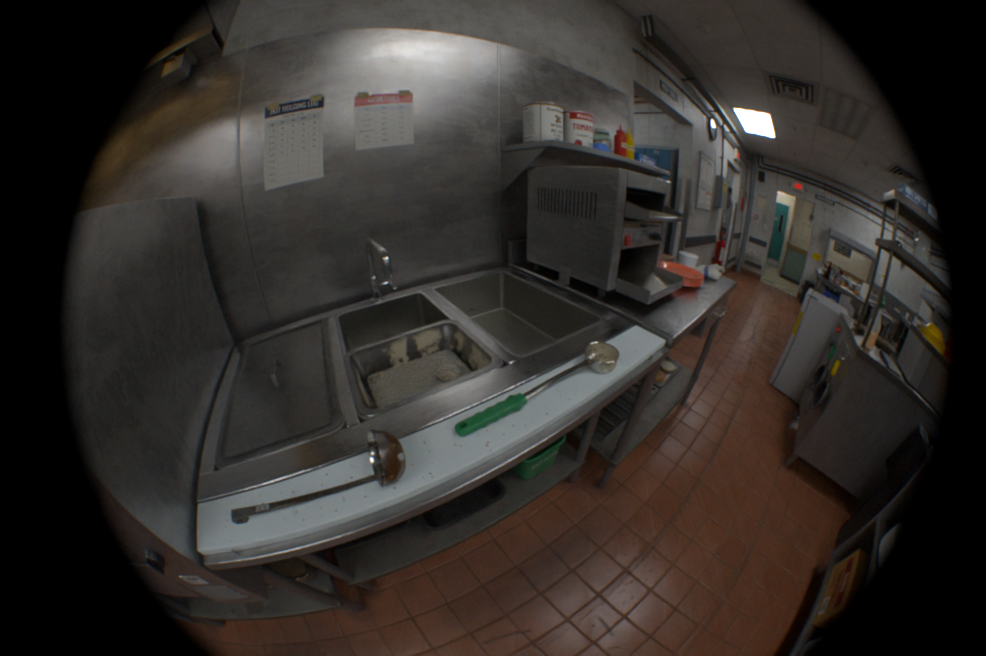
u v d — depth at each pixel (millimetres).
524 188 1157
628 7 804
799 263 4268
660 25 905
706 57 1094
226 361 558
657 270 1015
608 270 835
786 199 4734
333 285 867
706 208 2554
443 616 623
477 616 635
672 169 2284
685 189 2183
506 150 986
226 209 513
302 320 793
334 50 460
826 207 2408
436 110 789
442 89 755
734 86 1355
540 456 937
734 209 3712
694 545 786
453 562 848
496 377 566
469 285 1084
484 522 865
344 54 490
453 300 1069
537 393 525
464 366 702
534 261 1121
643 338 693
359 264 897
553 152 977
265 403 452
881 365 397
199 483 228
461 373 676
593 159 1106
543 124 853
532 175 964
